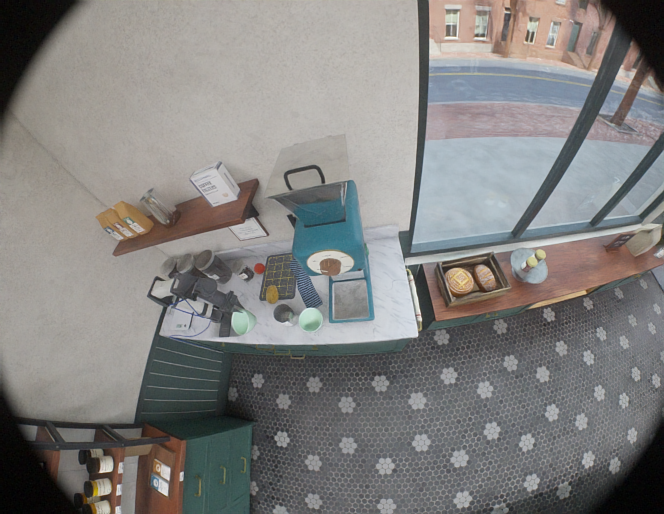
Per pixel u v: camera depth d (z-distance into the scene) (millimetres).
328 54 429
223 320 954
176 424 922
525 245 1245
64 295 551
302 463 1157
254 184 752
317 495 998
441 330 1532
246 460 1105
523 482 723
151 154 622
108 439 474
